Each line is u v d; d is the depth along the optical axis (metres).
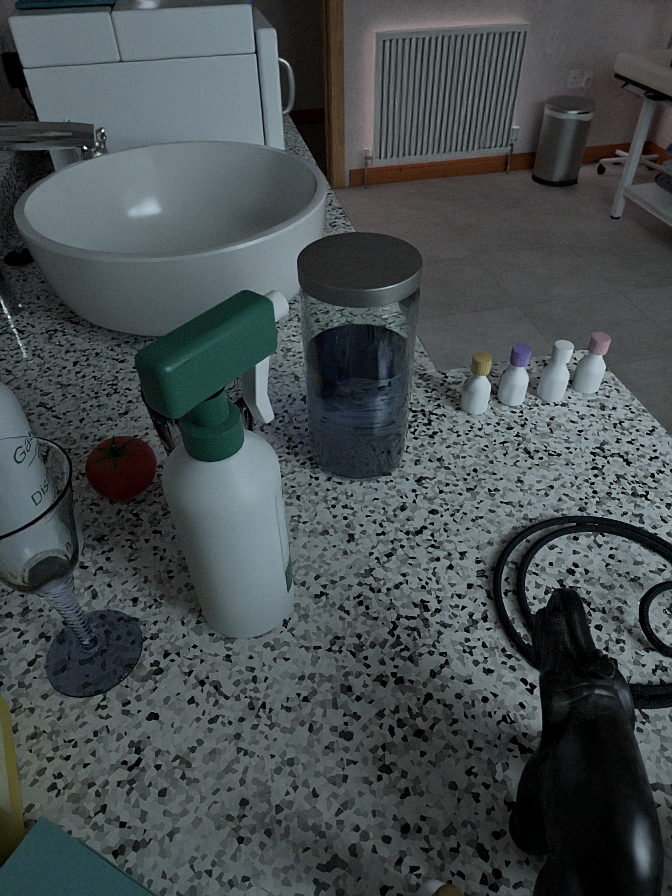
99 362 0.680
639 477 0.538
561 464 0.551
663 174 2.858
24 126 0.629
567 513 0.509
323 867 0.330
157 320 0.639
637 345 2.219
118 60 0.863
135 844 0.339
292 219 0.639
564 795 0.277
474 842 0.337
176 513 0.347
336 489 0.533
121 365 0.675
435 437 0.580
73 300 0.653
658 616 0.437
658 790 0.355
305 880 0.326
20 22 0.810
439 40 2.936
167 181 0.854
